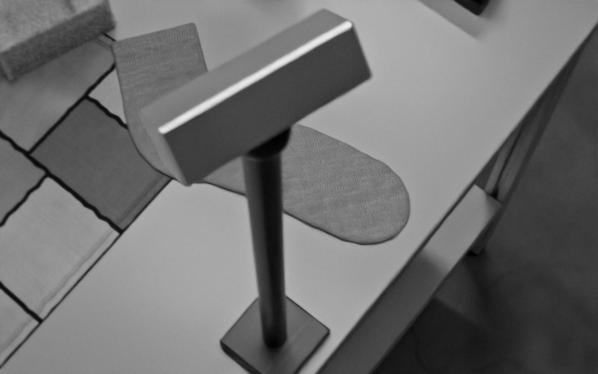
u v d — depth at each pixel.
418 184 0.843
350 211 0.830
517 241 1.586
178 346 0.791
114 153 0.852
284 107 0.417
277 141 0.445
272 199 0.509
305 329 0.784
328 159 0.847
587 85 1.691
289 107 0.418
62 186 0.840
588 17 0.906
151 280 0.811
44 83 0.877
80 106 0.868
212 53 0.889
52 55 0.879
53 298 0.803
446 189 0.842
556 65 0.887
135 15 0.904
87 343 0.791
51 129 0.860
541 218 1.600
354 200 0.833
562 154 1.643
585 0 0.913
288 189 0.834
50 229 0.826
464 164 0.850
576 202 1.611
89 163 0.848
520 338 1.527
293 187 0.836
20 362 0.784
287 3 0.909
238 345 0.779
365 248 0.822
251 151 0.445
